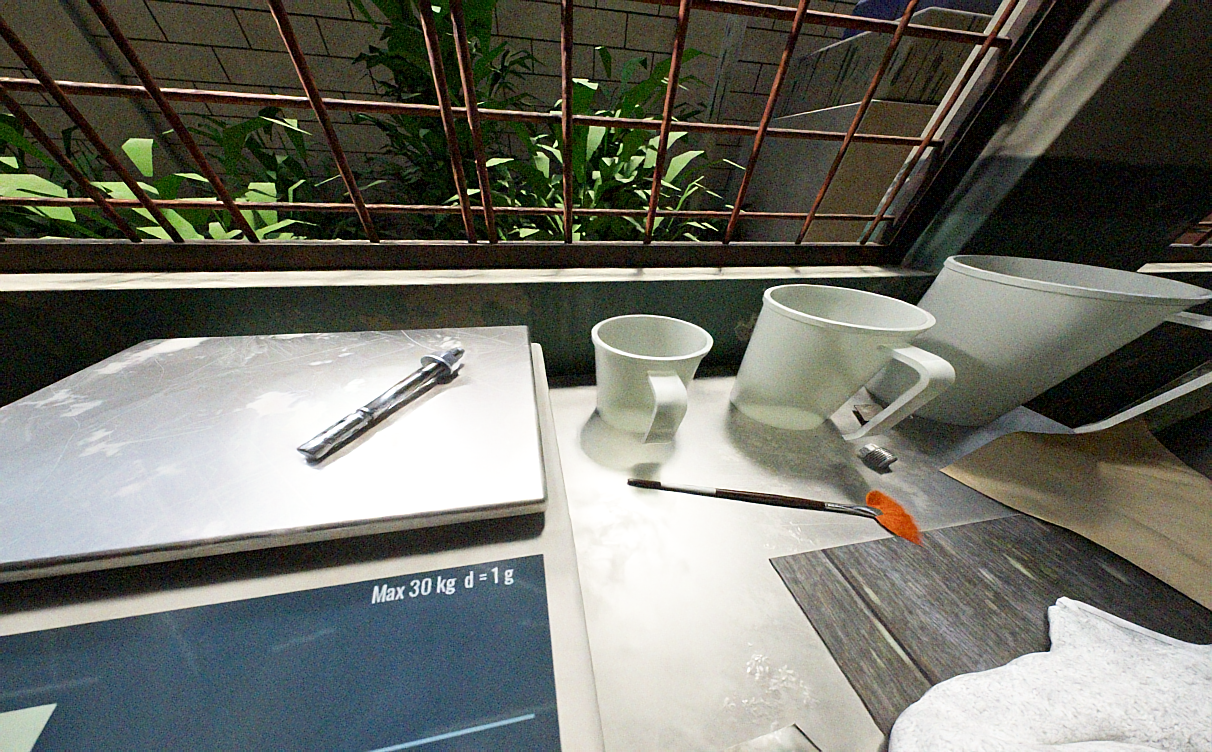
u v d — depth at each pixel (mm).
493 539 161
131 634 129
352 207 339
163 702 119
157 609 134
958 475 301
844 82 1883
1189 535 251
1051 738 141
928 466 311
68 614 131
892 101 1720
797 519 257
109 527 136
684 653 183
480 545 159
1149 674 156
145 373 233
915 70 1635
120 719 115
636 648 184
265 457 171
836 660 181
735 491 271
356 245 350
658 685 171
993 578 221
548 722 125
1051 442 330
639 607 201
